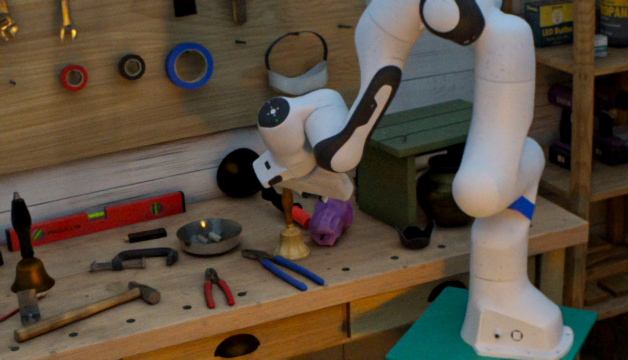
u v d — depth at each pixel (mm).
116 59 2533
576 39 2501
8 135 2524
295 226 2562
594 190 2705
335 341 2390
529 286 2019
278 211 2658
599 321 3317
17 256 2569
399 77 1952
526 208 1952
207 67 2558
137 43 2533
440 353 2052
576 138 2611
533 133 3029
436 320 2172
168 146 2690
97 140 2601
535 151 1949
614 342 3267
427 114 2538
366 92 1963
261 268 2368
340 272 2310
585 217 2699
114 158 2657
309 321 2346
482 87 1841
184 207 2706
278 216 2629
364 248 2410
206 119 2669
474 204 1865
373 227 2512
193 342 2273
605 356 3331
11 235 2581
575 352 1998
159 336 2176
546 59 2646
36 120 2532
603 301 2914
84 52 2501
